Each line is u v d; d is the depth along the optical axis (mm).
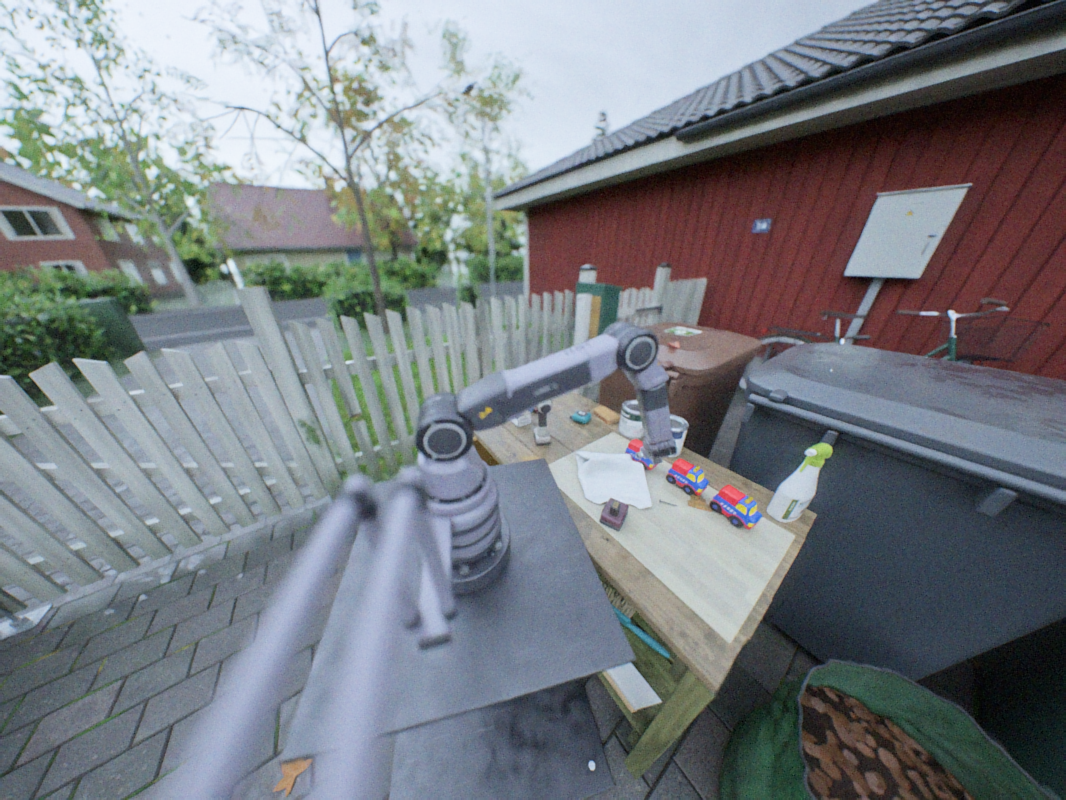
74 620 1139
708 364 1024
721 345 1161
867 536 738
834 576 832
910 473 637
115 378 1043
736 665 984
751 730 680
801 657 993
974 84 1579
